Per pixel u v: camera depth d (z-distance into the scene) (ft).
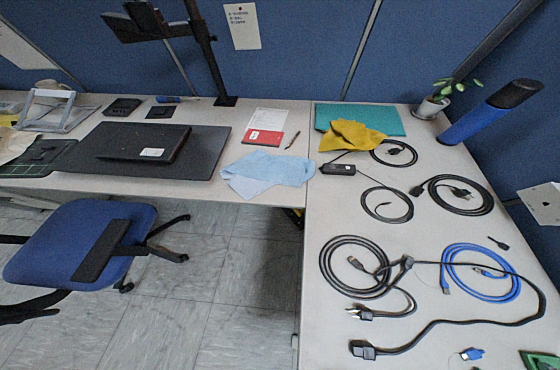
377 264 1.478
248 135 2.366
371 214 1.719
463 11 1.840
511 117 1.854
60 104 2.878
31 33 2.398
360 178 1.969
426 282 1.400
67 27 2.292
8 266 2.327
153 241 3.886
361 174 2.000
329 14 1.952
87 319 3.134
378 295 1.345
